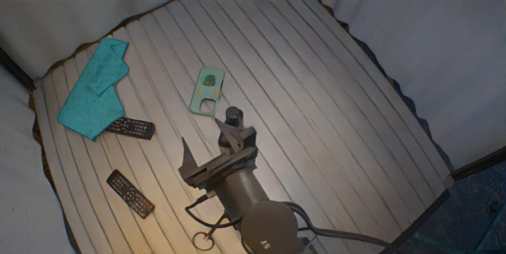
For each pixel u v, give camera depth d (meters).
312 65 0.933
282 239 0.283
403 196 0.790
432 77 0.763
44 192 0.692
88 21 0.856
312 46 0.960
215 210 0.768
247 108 0.873
